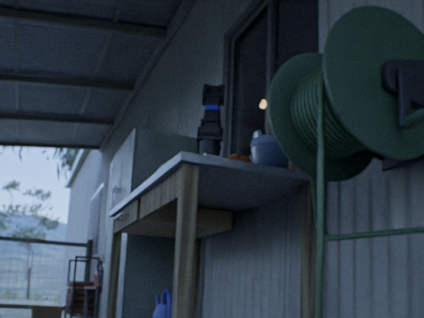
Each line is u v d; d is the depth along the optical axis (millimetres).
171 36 3823
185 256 1406
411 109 1058
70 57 4275
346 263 1504
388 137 1019
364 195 1461
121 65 4524
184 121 3298
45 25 3733
